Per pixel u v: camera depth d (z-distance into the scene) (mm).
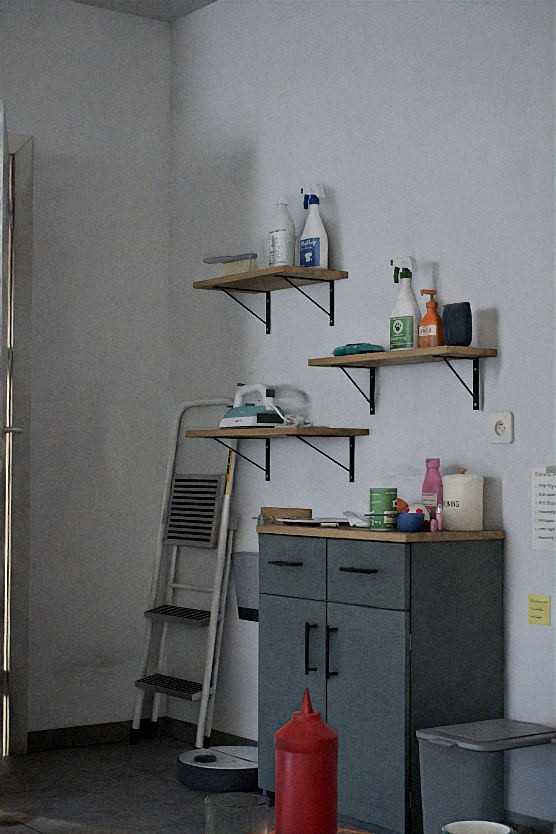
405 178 4163
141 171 5167
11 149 4855
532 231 3744
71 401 4976
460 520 3742
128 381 5111
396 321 3965
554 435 3663
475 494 3750
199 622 4710
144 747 4939
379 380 4236
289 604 3964
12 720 4797
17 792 4252
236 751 4443
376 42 4287
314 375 4495
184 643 5075
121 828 3829
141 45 5182
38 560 4886
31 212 4891
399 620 3586
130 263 5130
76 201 5010
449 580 3659
